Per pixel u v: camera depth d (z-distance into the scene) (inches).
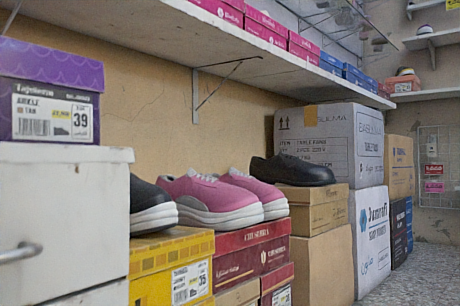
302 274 42.51
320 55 56.72
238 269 31.51
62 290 16.39
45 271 15.82
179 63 46.04
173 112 45.36
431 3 89.67
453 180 90.02
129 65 40.27
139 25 33.69
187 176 32.89
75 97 18.71
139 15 31.48
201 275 26.93
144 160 41.59
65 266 16.50
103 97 37.61
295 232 43.68
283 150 60.25
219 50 40.90
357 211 54.39
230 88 54.93
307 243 42.33
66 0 28.86
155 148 42.91
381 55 99.48
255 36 39.48
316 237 43.67
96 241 17.69
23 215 15.15
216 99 52.20
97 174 17.78
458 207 90.16
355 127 55.07
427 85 93.83
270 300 35.02
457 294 57.47
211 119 51.21
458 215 90.15
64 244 16.46
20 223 15.06
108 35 36.32
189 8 31.30
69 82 18.34
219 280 29.50
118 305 18.64
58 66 17.94
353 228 54.17
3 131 16.19
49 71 17.60
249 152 58.69
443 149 91.84
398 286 60.39
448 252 83.53
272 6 63.39
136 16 31.69
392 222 68.94
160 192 25.57
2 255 13.22
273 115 65.02
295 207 43.71
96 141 19.57
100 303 17.85
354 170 54.63
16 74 16.49
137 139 40.87
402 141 77.64
